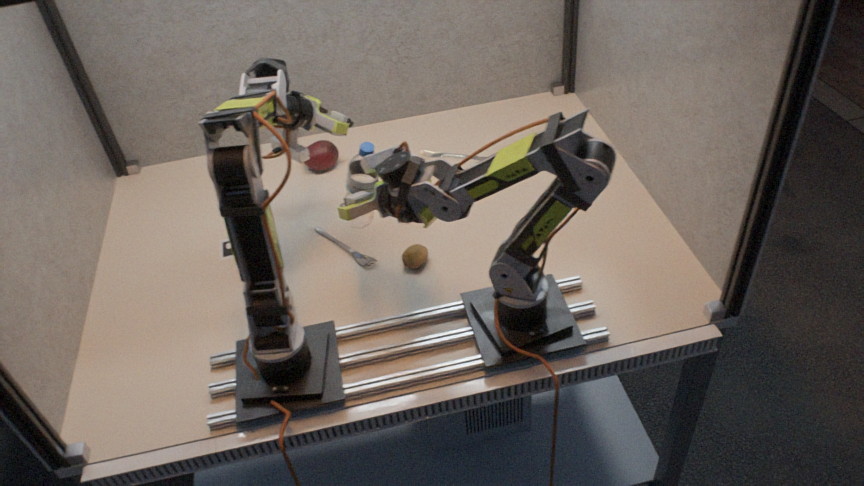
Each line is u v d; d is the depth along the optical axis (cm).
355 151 177.6
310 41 168.1
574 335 124.0
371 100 182.1
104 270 150.9
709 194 129.4
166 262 151.3
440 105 187.7
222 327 135.6
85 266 145.4
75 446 114.3
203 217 162.2
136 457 115.3
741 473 199.6
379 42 172.1
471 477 180.2
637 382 226.1
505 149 107.1
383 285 140.9
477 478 179.9
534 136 103.7
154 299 142.9
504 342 119.1
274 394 117.5
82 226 148.1
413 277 141.9
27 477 216.4
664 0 130.9
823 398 215.8
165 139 176.5
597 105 176.0
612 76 162.8
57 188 139.1
